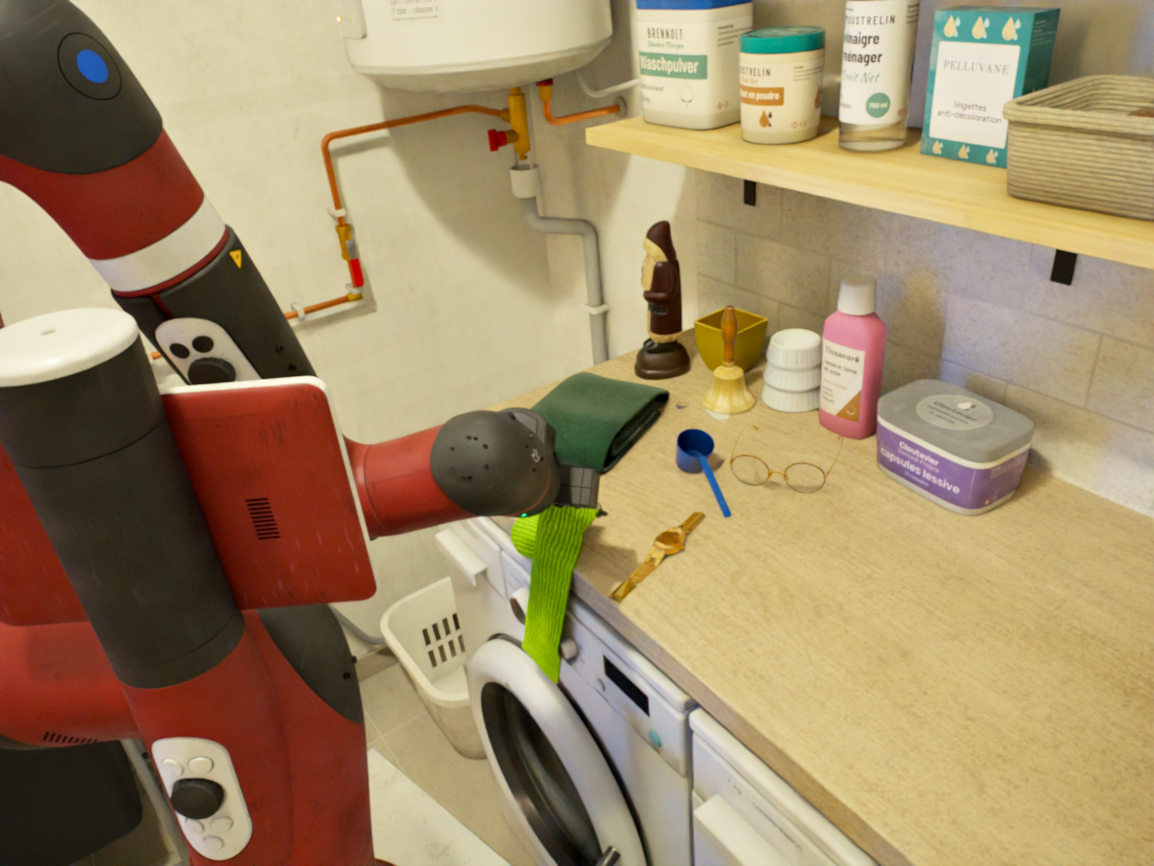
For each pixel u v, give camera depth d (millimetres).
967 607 922
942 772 752
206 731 548
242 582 556
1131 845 682
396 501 740
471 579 1259
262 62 1505
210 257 586
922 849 693
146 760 1880
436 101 1712
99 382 439
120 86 519
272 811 594
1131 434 1016
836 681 850
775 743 794
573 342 2042
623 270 1769
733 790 871
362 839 663
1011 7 889
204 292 587
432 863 838
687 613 950
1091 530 1014
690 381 1421
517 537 1106
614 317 1859
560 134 1783
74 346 432
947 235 1122
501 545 1187
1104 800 717
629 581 1000
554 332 2094
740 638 911
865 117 997
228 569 550
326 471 517
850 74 989
